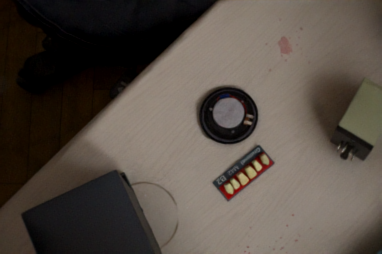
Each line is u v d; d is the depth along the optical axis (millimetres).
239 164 695
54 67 1479
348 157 672
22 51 1615
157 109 717
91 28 1040
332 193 682
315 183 686
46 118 1570
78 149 713
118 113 719
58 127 1562
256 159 693
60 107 1573
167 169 701
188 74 724
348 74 711
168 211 690
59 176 708
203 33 734
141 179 700
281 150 697
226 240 679
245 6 738
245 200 687
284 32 727
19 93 1590
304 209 680
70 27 1038
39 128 1565
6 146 1561
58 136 1557
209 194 691
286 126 702
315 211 679
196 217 687
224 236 680
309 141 697
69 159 711
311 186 685
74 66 1472
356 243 668
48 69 1481
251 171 686
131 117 717
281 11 734
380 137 692
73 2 1039
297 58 719
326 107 704
